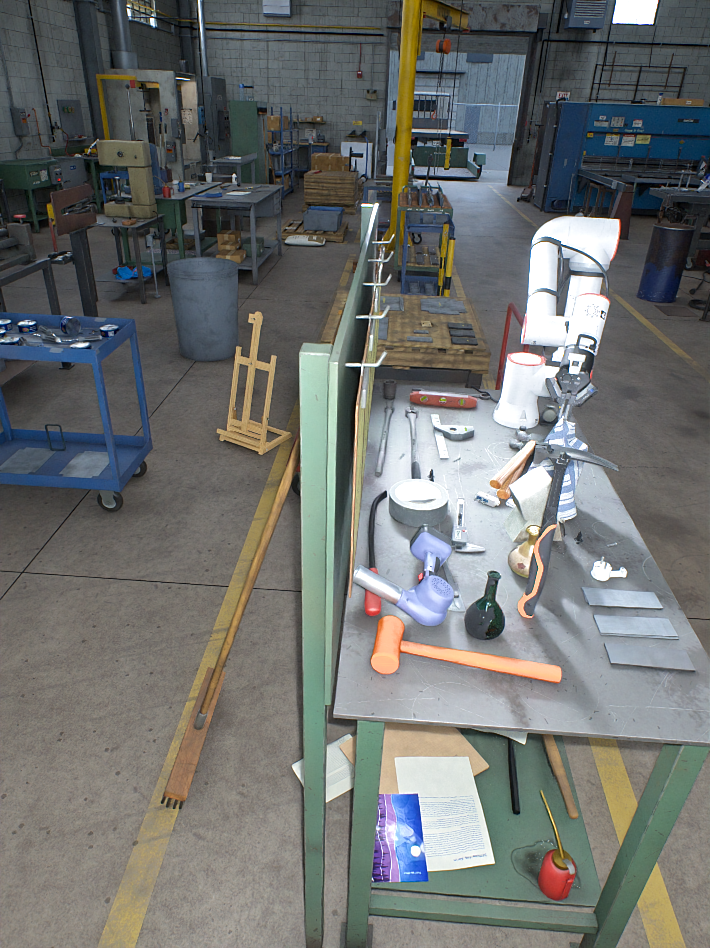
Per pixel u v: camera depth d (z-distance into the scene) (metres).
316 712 1.116
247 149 10.989
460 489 1.721
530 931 1.604
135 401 4.342
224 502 3.281
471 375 3.746
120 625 2.490
